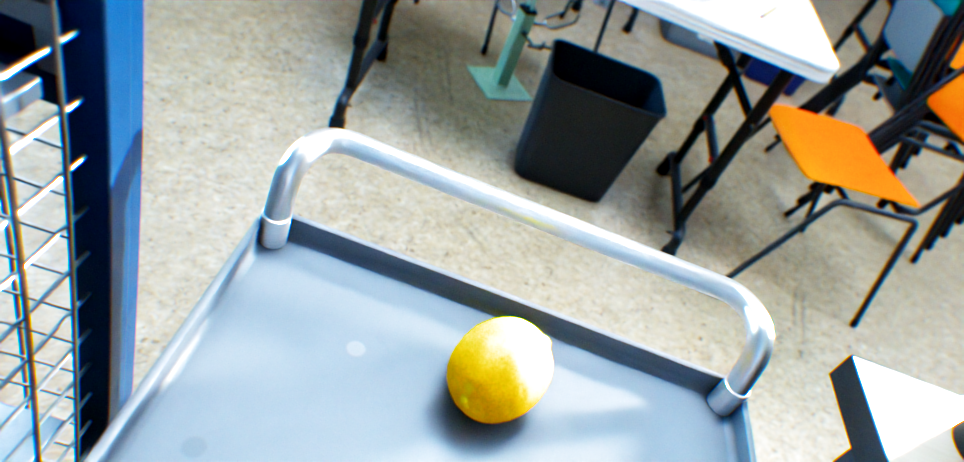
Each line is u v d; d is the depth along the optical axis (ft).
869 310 7.981
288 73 7.356
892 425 1.995
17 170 5.334
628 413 1.998
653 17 12.206
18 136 5.562
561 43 7.257
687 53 11.583
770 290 7.602
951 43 7.456
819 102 9.417
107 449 1.406
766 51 5.674
